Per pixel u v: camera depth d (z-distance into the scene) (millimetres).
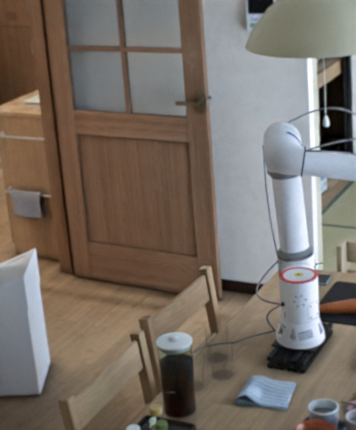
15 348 4321
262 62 4767
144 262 5352
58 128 5337
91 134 5239
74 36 5101
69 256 5643
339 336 3113
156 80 4943
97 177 5330
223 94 4926
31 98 5859
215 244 5080
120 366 2865
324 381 2858
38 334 4450
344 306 3226
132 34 4922
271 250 5103
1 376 4372
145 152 5118
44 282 5603
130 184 5235
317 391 2808
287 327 2971
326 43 2390
